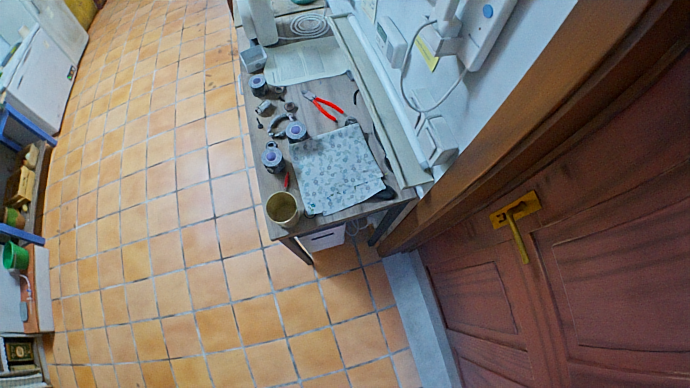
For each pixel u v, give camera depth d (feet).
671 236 0.663
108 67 6.624
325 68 2.836
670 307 0.643
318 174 2.394
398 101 2.158
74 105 6.113
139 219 5.014
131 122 5.843
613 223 1.041
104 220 4.953
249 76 2.788
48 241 4.635
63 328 3.963
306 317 4.574
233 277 4.748
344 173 2.404
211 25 7.096
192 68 6.443
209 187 5.315
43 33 4.389
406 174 2.031
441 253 3.480
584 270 1.269
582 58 0.588
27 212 4.357
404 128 2.111
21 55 3.531
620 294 0.988
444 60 1.419
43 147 5.033
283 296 4.680
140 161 5.472
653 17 0.313
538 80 0.806
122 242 4.821
